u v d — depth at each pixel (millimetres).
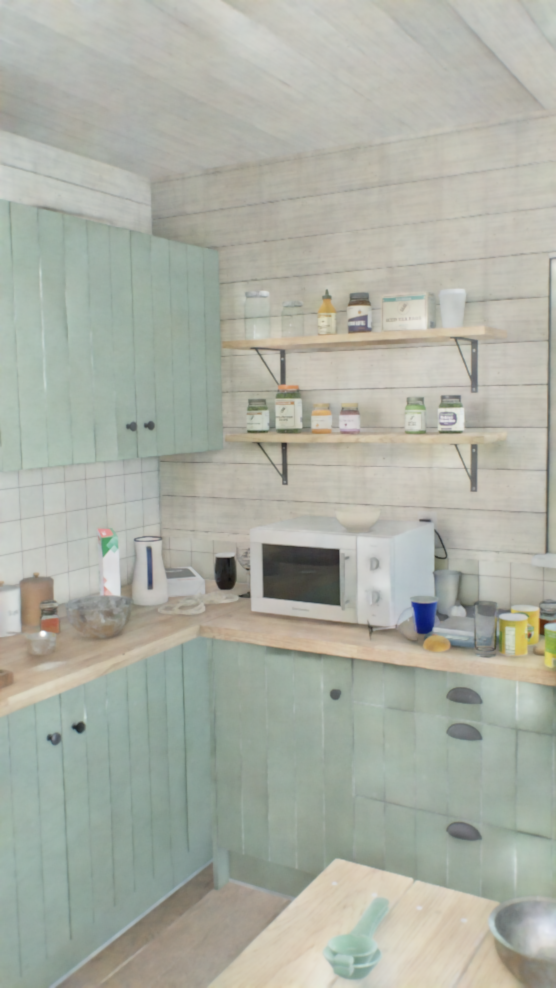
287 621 2893
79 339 2786
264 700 2825
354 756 2684
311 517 3208
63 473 3191
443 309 2875
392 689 2599
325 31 2170
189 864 3060
